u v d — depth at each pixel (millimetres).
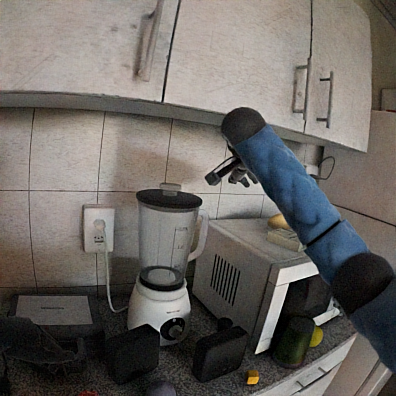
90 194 728
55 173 665
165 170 821
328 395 927
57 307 561
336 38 620
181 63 443
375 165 863
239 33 479
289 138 924
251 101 532
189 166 856
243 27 479
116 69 394
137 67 410
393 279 263
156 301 612
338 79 654
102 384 462
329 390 930
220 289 756
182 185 861
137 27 387
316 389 789
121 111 672
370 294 265
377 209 858
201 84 472
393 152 791
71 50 349
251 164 401
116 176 753
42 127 616
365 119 764
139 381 497
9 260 640
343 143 721
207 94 483
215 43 462
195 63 455
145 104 476
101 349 530
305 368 587
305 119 561
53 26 319
